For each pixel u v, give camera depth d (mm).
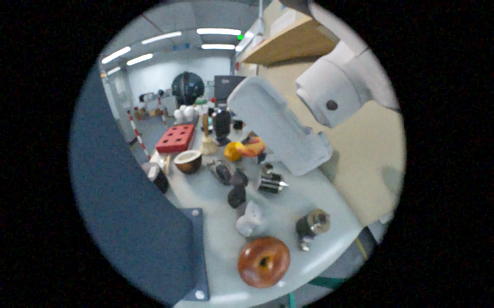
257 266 108
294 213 216
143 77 3090
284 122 136
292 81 423
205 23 1553
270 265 109
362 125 162
